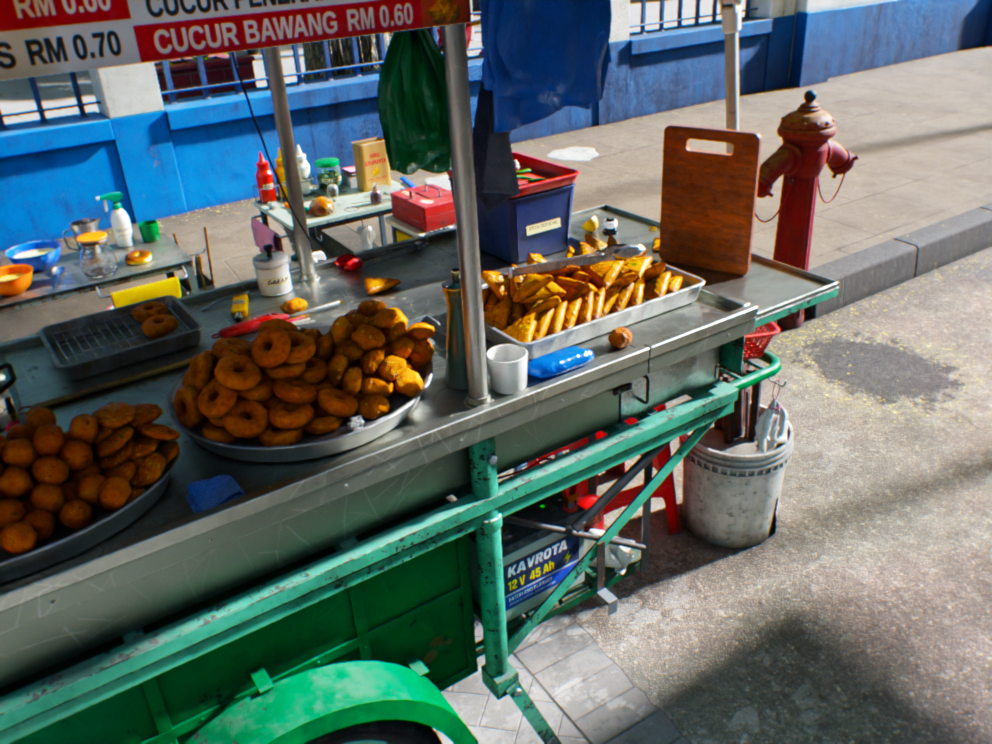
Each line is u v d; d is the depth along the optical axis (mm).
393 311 1464
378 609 1558
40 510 1143
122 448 1231
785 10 7332
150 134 4873
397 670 1555
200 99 5146
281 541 1379
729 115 2153
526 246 2039
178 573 1294
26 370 1674
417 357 1486
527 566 1772
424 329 1477
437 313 1814
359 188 3642
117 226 3246
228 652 1405
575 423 1667
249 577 1370
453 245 2192
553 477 1610
